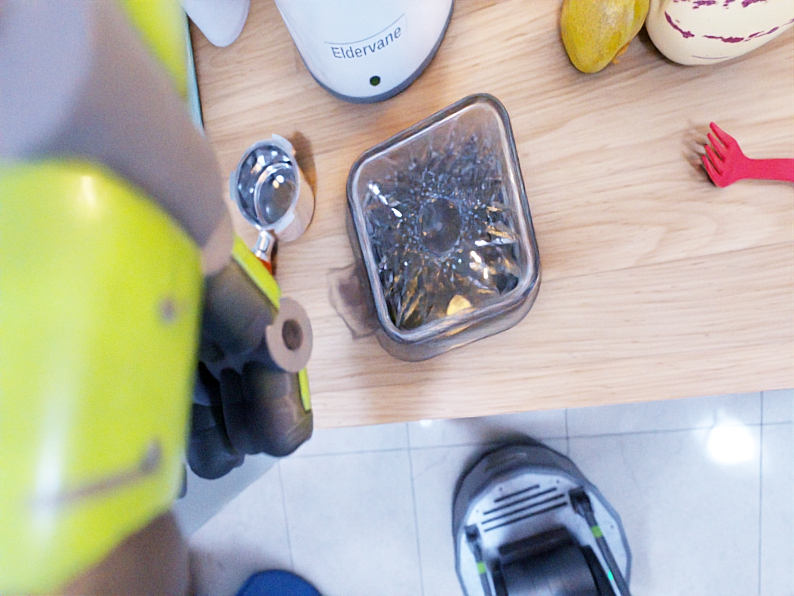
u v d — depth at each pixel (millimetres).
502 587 808
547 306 247
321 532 1274
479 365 261
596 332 242
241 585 1378
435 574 1201
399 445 1171
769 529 976
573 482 831
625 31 191
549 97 231
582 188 233
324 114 262
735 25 169
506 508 871
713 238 222
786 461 948
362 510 1229
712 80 212
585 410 1038
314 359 288
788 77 205
